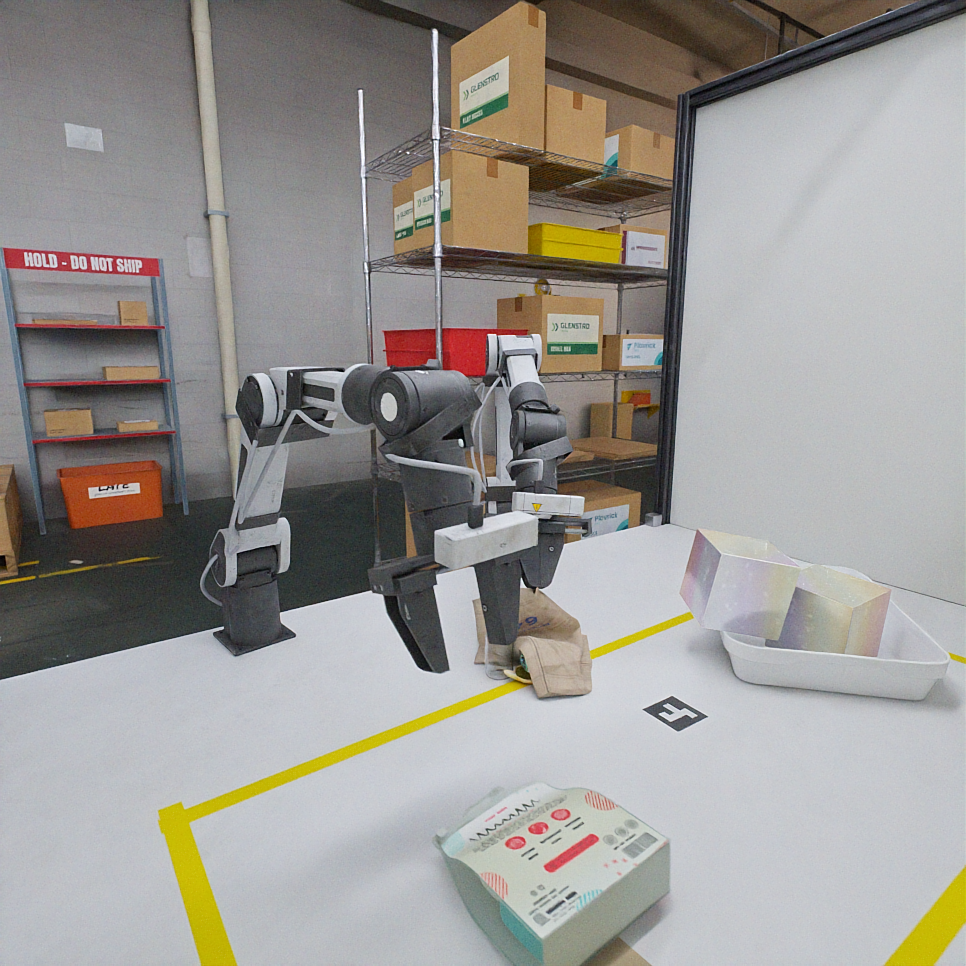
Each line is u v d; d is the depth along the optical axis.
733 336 1.310
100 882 0.497
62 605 2.958
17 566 3.398
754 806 0.580
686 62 7.214
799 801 0.587
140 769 0.630
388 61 5.253
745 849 0.530
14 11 3.879
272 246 4.978
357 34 5.073
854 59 1.065
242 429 0.775
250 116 4.729
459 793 0.596
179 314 4.684
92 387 4.449
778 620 0.798
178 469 4.864
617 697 0.760
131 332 4.528
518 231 2.265
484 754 0.653
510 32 2.183
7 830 0.550
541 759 0.646
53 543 3.884
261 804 0.582
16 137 3.985
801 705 0.743
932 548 1.057
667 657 0.858
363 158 2.453
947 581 1.045
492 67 2.277
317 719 0.714
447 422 0.520
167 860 0.518
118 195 4.343
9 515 3.404
